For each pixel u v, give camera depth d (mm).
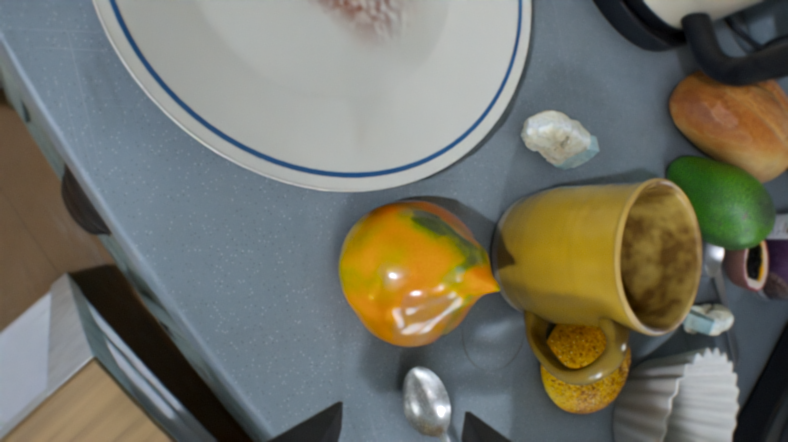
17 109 842
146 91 234
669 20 424
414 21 331
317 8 298
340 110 301
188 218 266
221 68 266
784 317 605
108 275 1054
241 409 899
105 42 246
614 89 437
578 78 414
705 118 440
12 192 961
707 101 438
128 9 233
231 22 273
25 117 803
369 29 315
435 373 338
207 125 250
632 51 453
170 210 262
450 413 343
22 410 304
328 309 303
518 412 373
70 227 1018
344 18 307
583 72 418
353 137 298
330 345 303
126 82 252
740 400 544
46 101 232
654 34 438
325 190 278
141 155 255
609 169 429
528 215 339
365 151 298
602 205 300
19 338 837
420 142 315
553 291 318
